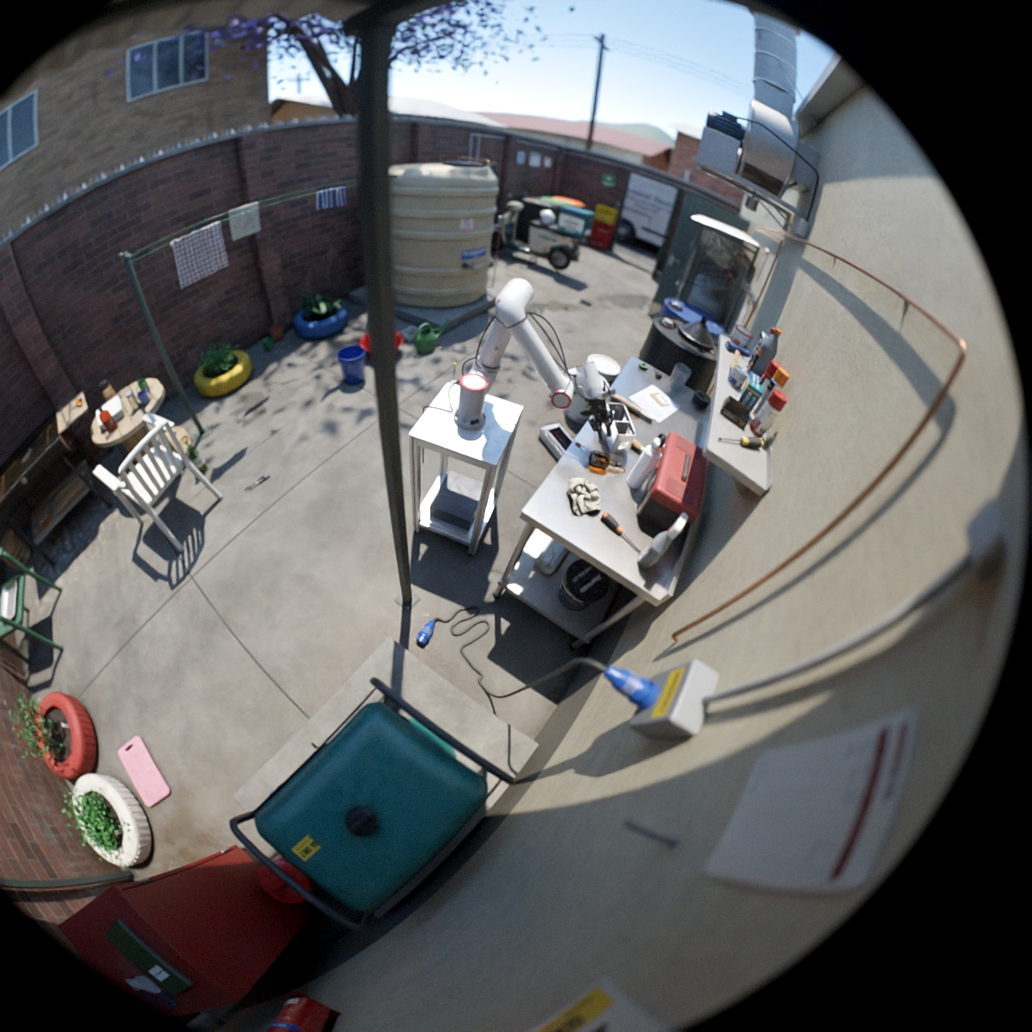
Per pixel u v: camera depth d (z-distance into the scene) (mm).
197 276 1772
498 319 1321
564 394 1300
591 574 1665
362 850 637
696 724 512
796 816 150
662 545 1062
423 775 789
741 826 223
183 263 1639
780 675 358
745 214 3370
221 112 2683
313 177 2753
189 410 2476
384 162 430
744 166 897
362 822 664
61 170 1393
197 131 2672
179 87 1811
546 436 2676
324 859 606
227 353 3008
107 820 764
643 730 634
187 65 1542
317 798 723
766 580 568
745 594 629
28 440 1636
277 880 811
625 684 679
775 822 174
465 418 1577
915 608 135
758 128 622
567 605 1719
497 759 1252
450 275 3469
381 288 617
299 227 3072
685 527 1179
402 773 789
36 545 1660
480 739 1307
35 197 1314
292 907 774
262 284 3155
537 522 1286
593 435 1562
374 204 481
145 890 341
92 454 2394
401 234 3121
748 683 430
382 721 886
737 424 955
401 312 3780
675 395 1824
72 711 1137
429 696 1417
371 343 735
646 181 6012
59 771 846
